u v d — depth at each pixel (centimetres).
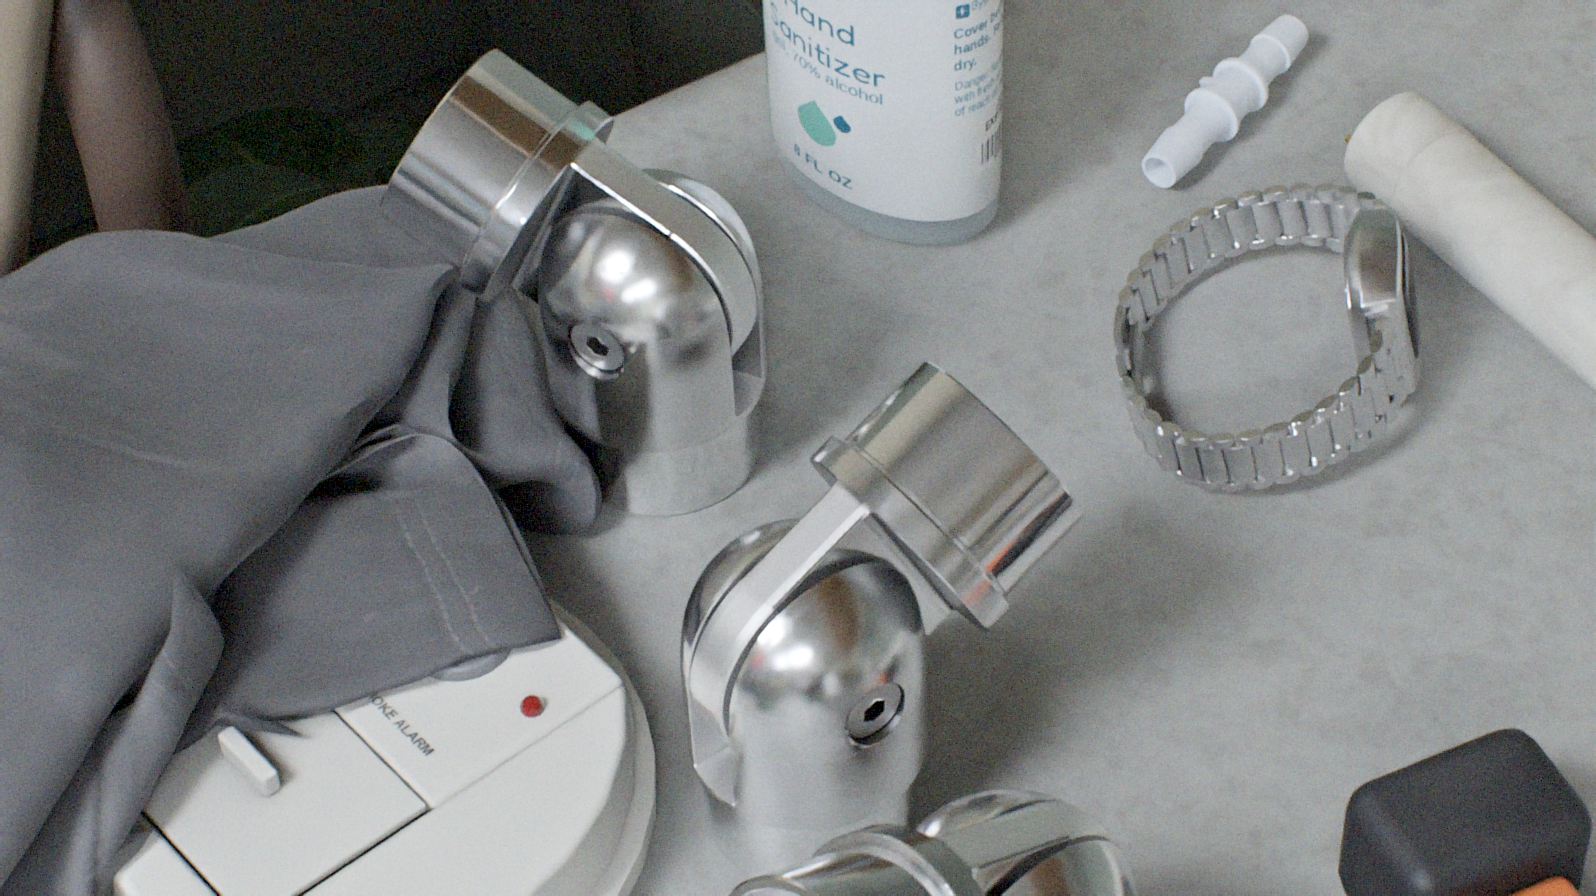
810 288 80.8
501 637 68.9
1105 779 70.4
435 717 68.3
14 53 85.2
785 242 81.9
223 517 69.1
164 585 67.5
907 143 78.8
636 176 71.9
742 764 65.8
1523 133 83.6
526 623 69.3
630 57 151.8
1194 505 75.5
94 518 69.1
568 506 75.3
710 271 71.7
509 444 74.3
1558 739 70.6
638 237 71.4
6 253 88.9
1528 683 71.7
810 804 66.1
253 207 123.0
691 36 144.6
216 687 68.3
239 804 66.9
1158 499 75.7
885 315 80.0
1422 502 75.3
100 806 65.5
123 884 65.8
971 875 58.4
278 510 70.2
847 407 78.0
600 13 152.7
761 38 138.3
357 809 66.7
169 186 89.6
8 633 67.2
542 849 65.9
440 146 71.6
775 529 65.5
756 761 65.5
